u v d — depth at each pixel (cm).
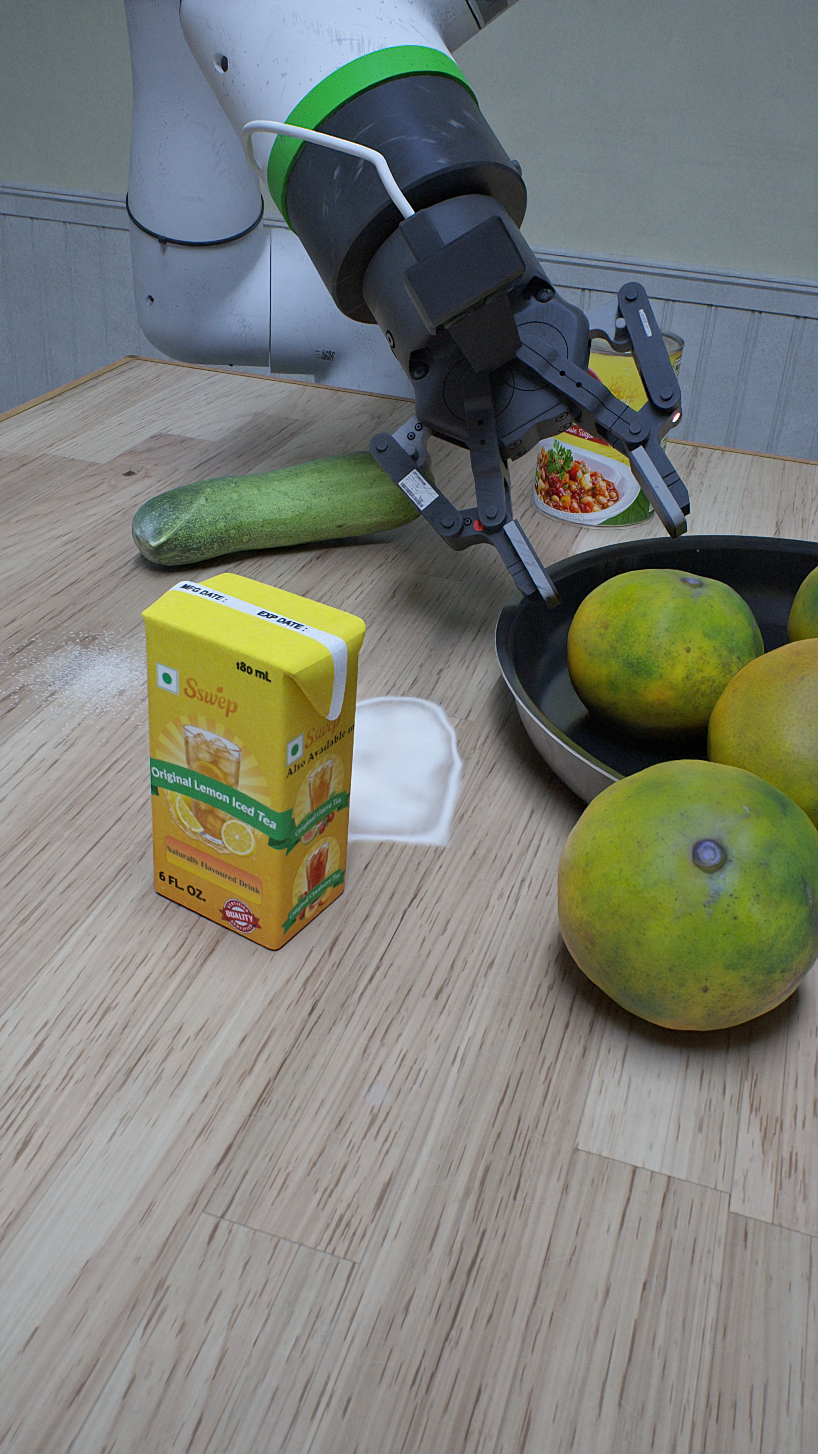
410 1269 30.1
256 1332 28.5
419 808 46.8
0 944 39.1
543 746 47.3
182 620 36.0
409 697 54.2
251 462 78.8
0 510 69.4
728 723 44.0
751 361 186.5
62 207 208.1
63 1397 26.9
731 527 74.2
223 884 39.4
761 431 190.7
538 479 74.0
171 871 40.6
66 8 193.4
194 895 40.5
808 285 177.9
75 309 217.0
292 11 54.4
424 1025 37.2
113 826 44.8
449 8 56.6
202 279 113.8
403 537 69.7
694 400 191.7
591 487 71.3
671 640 48.2
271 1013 37.2
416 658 57.3
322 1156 32.8
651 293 185.7
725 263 181.5
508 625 52.4
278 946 39.5
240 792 37.2
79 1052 35.4
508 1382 27.8
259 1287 29.5
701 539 62.0
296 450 81.3
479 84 180.4
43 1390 27.0
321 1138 33.3
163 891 41.3
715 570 62.4
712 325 185.8
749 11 165.9
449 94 54.2
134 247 114.6
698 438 194.2
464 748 50.8
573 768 45.5
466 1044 36.6
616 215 183.0
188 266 112.6
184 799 38.8
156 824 40.0
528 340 53.1
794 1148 34.0
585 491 71.6
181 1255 30.1
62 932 39.7
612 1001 38.6
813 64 166.5
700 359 188.9
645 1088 35.6
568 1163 33.1
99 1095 34.1
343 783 39.5
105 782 47.1
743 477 82.2
